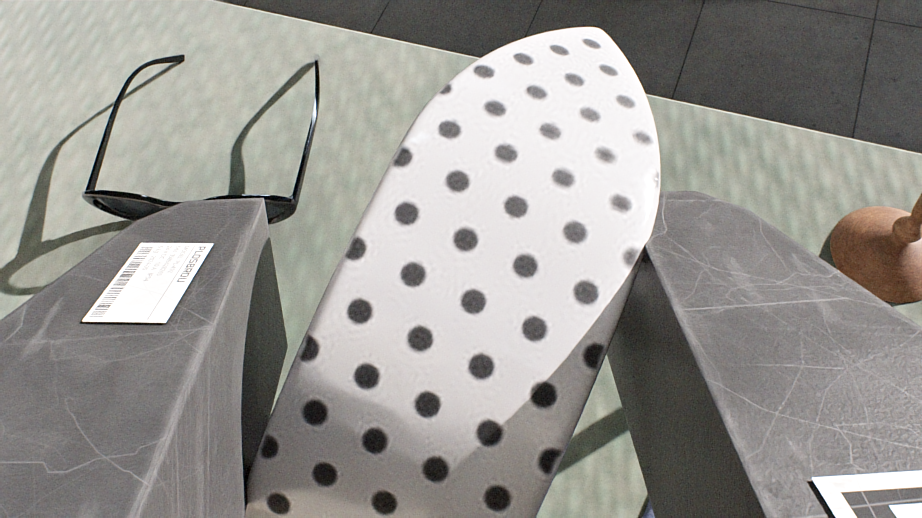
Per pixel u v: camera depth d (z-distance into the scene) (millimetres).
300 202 471
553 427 82
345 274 84
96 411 66
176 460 65
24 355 72
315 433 84
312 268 447
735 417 64
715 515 66
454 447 82
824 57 1478
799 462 60
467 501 83
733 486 62
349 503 85
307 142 462
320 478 85
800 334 73
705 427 68
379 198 87
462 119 91
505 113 93
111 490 58
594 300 84
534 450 82
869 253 399
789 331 74
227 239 89
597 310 84
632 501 363
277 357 104
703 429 68
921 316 390
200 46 550
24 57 566
